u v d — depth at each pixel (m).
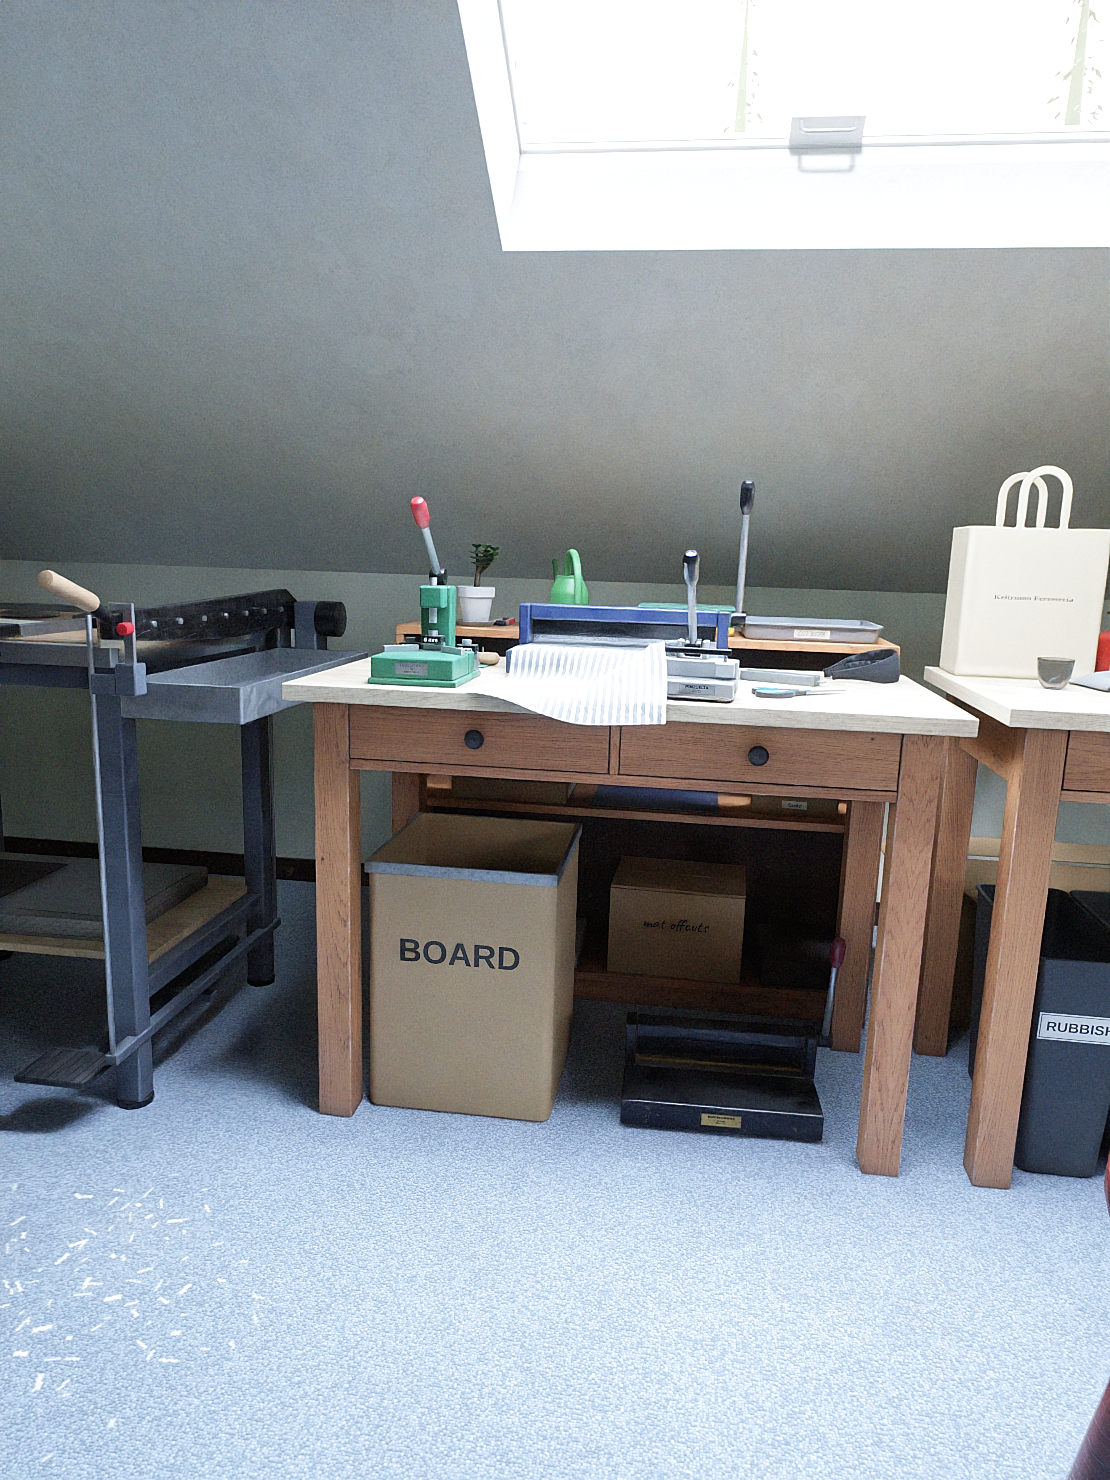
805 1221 1.638
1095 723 1.540
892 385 2.098
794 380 2.114
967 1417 1.271
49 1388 1.269
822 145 1.914
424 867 1.828
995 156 1.862
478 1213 1.631
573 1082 2.046
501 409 2.290
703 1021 2.009
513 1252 1.543
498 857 2.185
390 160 1.736
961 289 1.860
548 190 1.940
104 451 2.592
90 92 1.677
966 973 2.317
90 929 2.037
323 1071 1.882
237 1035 2.196
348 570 3.015
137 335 2.192
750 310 1.955
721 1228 1.614
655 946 2.378
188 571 3.094
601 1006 2.395
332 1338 1.364
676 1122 1.874
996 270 1.814
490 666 2.062
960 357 2.010
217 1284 1.456
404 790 2.240
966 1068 2.156
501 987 1.855
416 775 2.230
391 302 2.030
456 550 2.852
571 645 1.991
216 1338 1.357
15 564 3.169
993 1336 1.406
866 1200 1.697
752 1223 1.629
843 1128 1.911
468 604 2.326
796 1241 1.589
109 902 1.828
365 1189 1.683
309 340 2.152
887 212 1.829
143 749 3.224
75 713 3.234
